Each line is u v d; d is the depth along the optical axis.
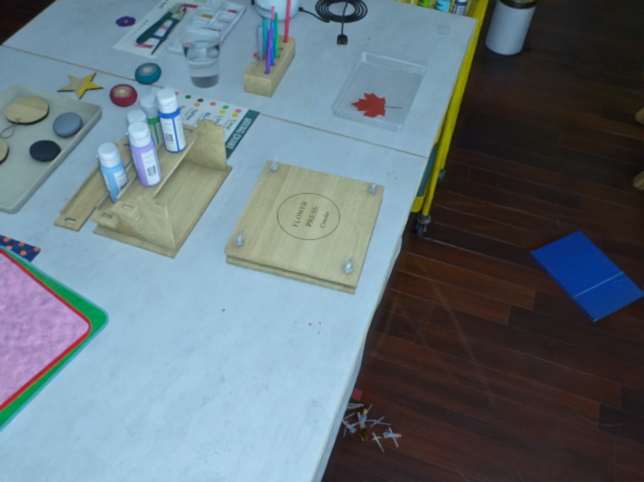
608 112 2.595
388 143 1.120
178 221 0.972
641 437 1.688
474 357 1.824
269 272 0.915
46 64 1.226
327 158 1.088
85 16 1.341
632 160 2.409
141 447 0.749
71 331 0.836
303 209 0.958
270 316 0.875
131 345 0.836
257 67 1.179
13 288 0.874
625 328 1.912
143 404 0.784
